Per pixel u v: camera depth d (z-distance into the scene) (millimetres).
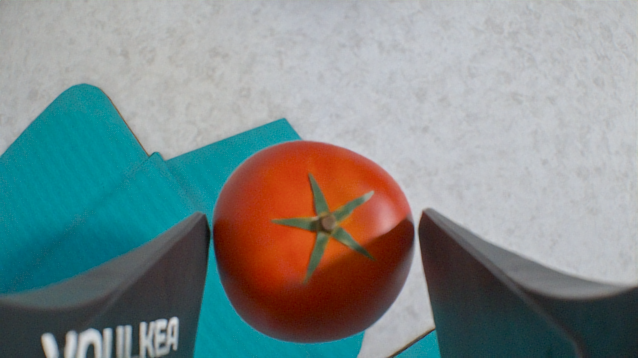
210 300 248
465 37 251
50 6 267
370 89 252
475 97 249
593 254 240
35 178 258
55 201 256
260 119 255
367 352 245
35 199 257
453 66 250
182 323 119
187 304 124
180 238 118
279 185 139
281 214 137
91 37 263
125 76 260
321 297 133
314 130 253
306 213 138
